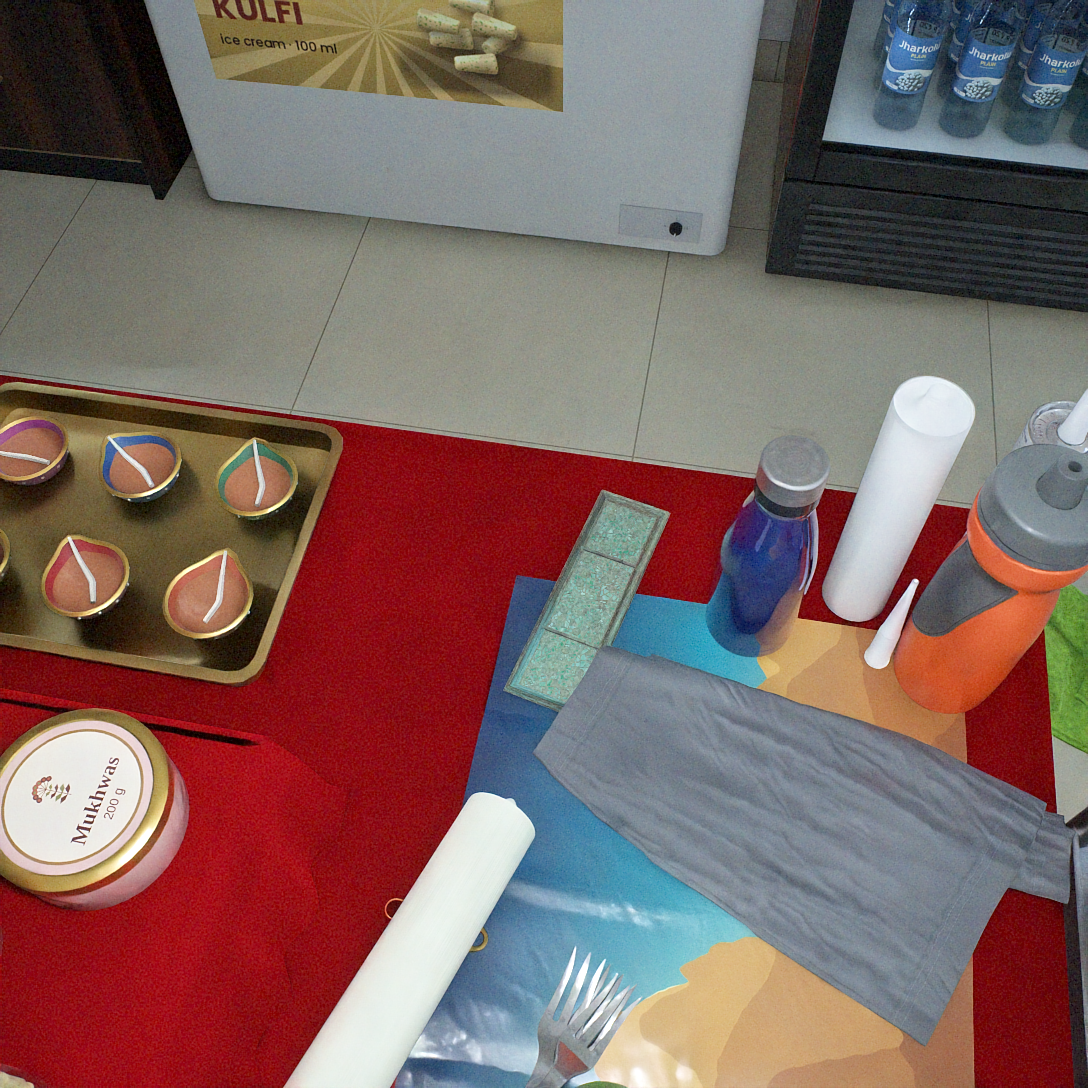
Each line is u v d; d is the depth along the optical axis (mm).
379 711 784
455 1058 656
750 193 2175
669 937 692
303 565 854
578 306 2009
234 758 618
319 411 1881
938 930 690
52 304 2039
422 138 1914
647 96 1761
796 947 686
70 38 1883
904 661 754
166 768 569
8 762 571
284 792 658
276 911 663
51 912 571
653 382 1904
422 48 1764
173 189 2215
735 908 699
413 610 830
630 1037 661
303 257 2095
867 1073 647
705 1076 645
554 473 899
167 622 823
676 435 1838
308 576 848
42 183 2235
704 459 1809
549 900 707
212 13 1780
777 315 1988
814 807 724
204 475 900
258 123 1953
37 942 563
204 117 1963
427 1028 665
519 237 2115
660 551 855
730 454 1814
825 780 732
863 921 694
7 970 555
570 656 801
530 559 853
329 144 1963
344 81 1844
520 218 2025
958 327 1964
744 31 1638
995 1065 649
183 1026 561
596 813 735
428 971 618
